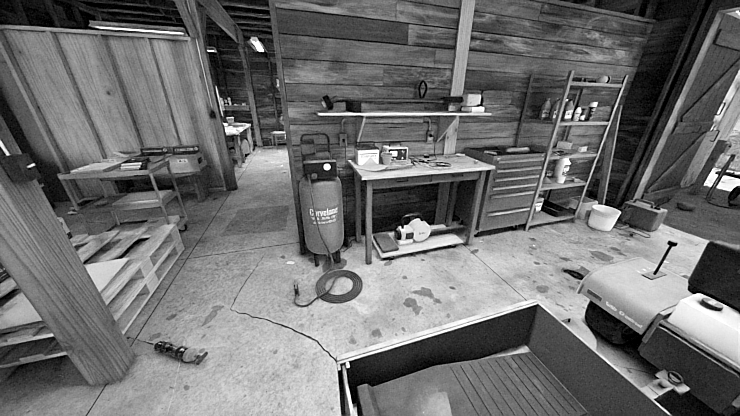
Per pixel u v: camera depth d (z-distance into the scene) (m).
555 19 2.548
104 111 3.269
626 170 3.475
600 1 3.541
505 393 0.963
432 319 1.760
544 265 2.361
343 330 1.664
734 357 1.023
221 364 1.435
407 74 2.293
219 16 4.331
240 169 5.210
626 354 1.534
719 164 6.296
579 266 2.355
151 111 3.425
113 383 1.323
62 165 3.283
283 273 2.186
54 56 2.935
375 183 2.036
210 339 1.580
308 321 1.725
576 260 2.444
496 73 2.572
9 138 0.936
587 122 2.604
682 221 3.299
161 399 1.260
